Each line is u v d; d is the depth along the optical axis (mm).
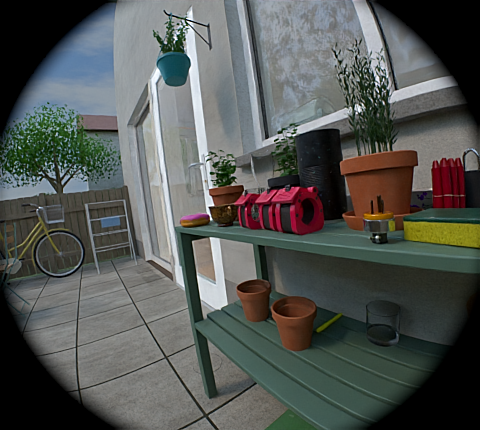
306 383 453
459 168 275
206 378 795
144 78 2189
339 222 455
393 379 408
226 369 965
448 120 424
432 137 461
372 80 343
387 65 571
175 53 932
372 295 635
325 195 453
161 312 1600
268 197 431
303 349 567
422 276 517
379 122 349
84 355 1102
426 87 502
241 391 827
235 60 1022
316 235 357
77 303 1856
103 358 1081
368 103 334
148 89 2109
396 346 518
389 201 320
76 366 997
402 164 299
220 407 755
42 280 2653
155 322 1458
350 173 352
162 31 1666
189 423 686
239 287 796
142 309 1673
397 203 319
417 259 208
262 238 402
